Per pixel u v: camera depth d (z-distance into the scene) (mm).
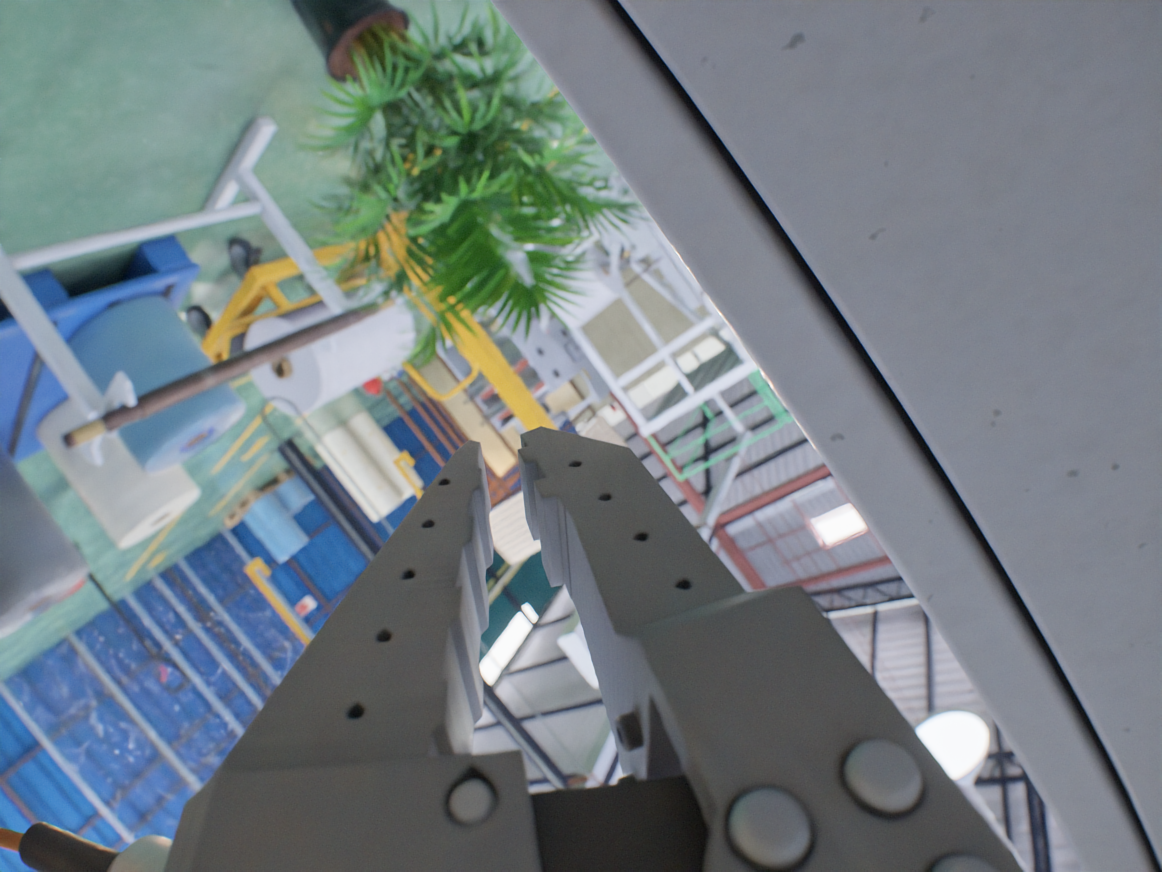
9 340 1608
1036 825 6671
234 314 2442
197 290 2524
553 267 1490
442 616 77
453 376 8161
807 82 109
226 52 1499
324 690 69
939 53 99
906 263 114
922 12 98
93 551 5044
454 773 54
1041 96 96
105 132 1437
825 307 127
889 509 135
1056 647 130
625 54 120
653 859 51
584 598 91
